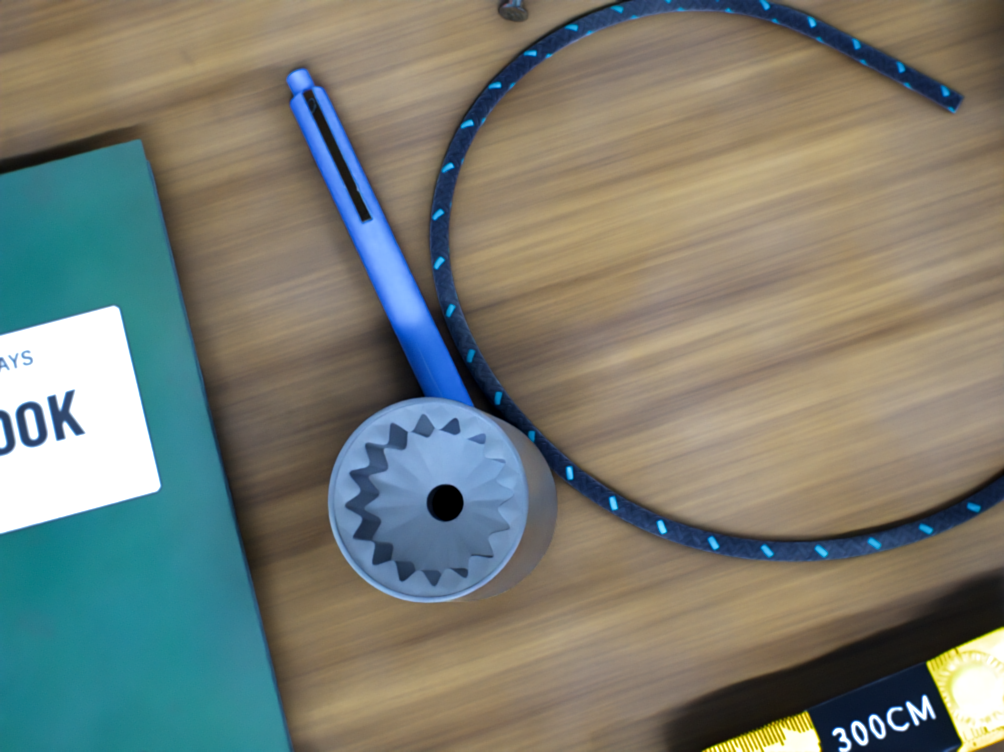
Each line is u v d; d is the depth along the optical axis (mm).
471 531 553
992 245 606
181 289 607
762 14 625
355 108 623
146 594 567
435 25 630
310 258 609
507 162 617
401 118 621
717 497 586
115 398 583
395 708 571
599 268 607
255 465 592
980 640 547
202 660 561
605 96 622
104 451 579
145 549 570
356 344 601
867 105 620
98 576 569
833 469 588
